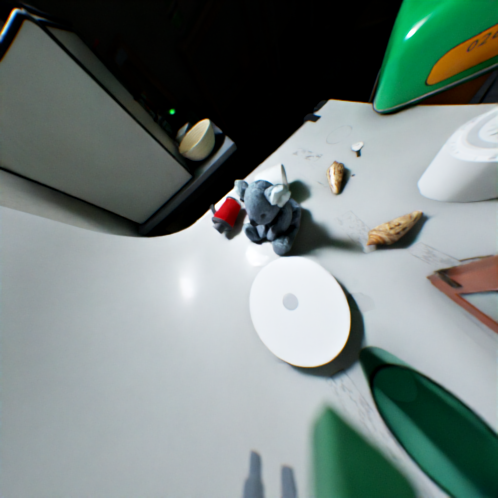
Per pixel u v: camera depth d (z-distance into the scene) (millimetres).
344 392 265
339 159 447
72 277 437
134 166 635
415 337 252
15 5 1549
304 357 280
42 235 456
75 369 348
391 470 53
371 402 250
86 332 385
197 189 791
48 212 592
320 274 319
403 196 333
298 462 267
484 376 224
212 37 2302
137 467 308
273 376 317
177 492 298
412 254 289
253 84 2738
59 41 451
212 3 1797
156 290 506
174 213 837
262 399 314
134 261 556
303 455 266
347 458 52
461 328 241
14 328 342
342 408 261
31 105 488
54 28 493
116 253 547
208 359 387
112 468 304
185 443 322
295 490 134
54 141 536
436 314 253
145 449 318
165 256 605
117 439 318
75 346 365
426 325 252
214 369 373
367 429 245
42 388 322
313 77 1879
